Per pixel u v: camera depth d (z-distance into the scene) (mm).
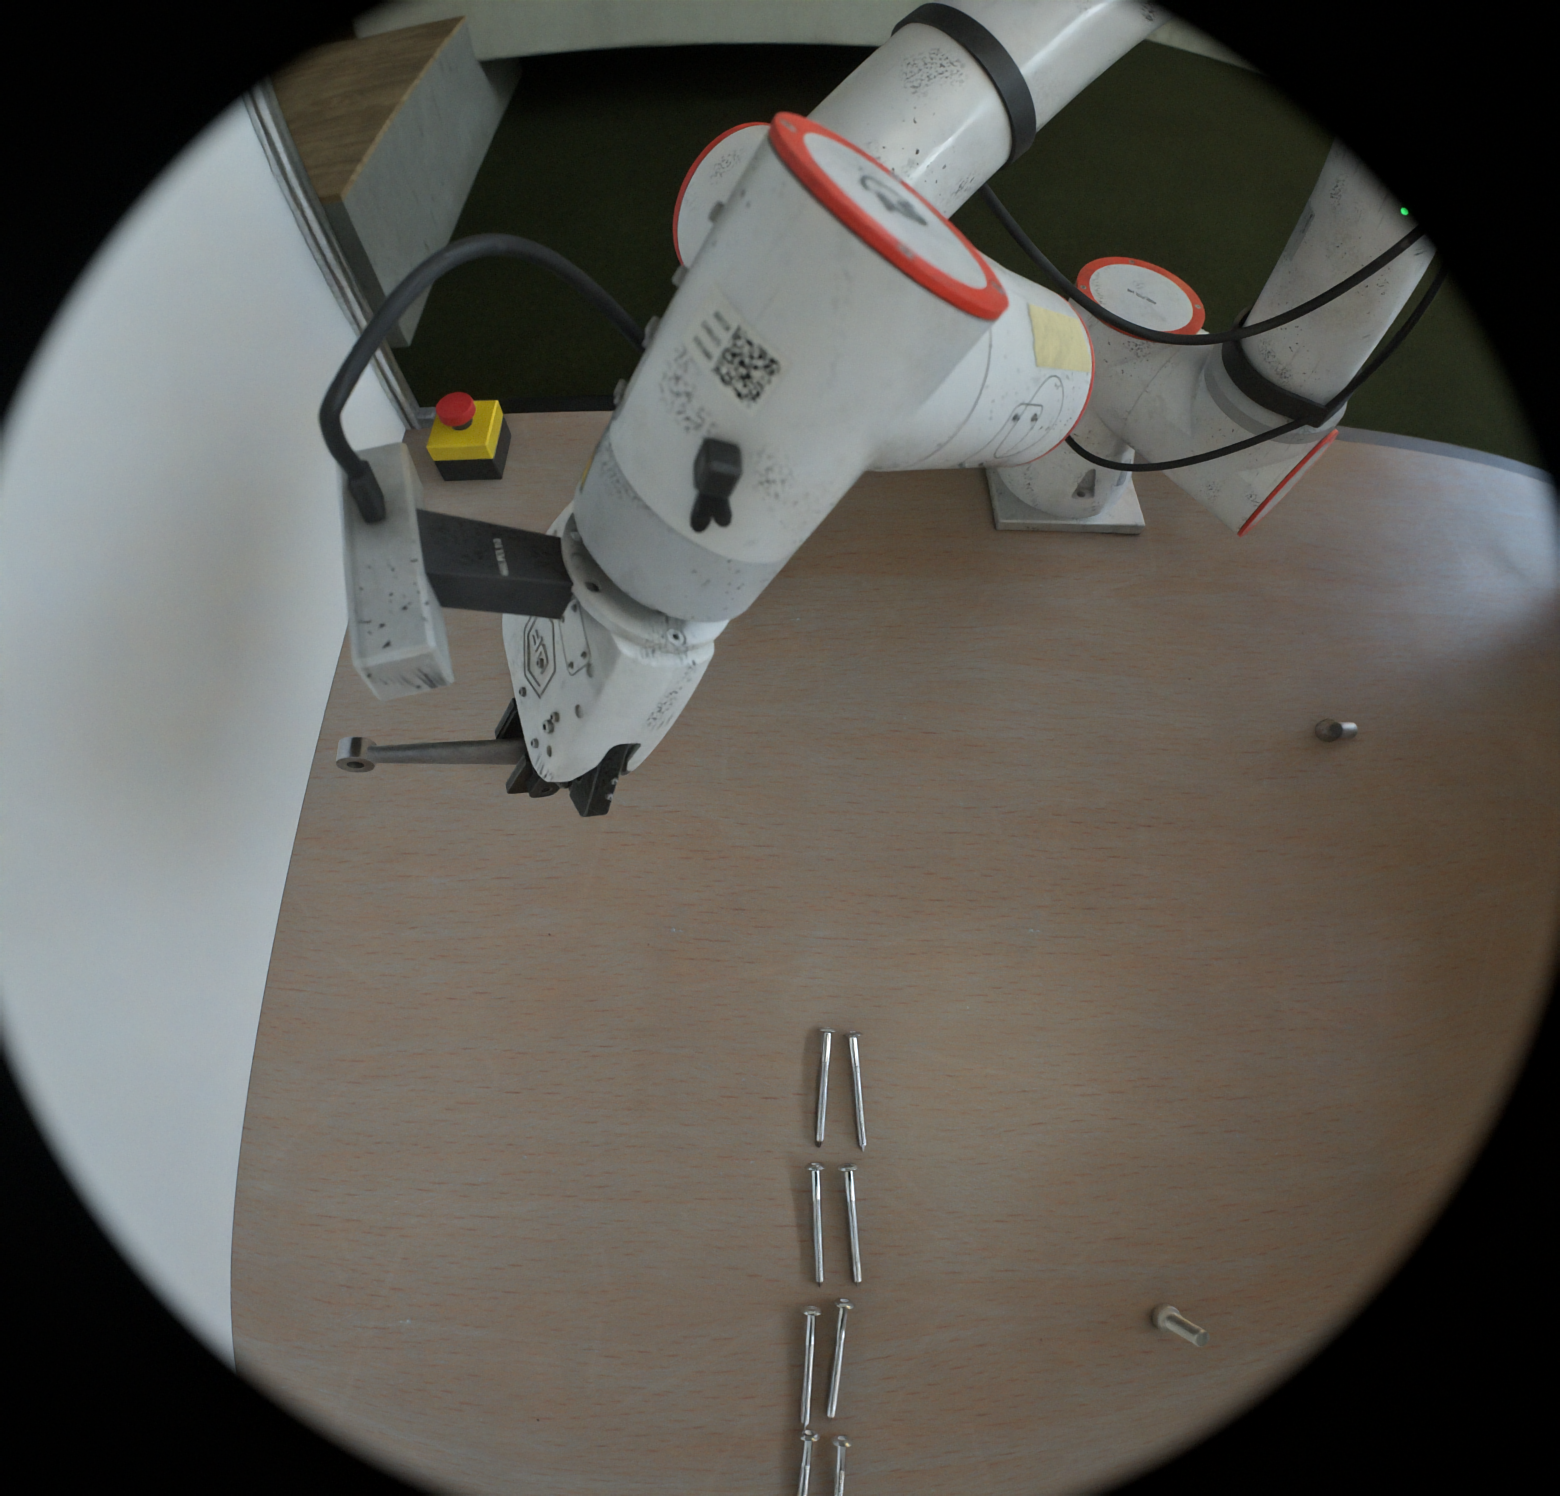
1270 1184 510
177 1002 465
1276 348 461
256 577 562
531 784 383
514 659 338
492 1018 563
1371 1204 497
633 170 2389
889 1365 468
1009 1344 472
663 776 645
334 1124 527
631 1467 437
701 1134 532
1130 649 699
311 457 630
